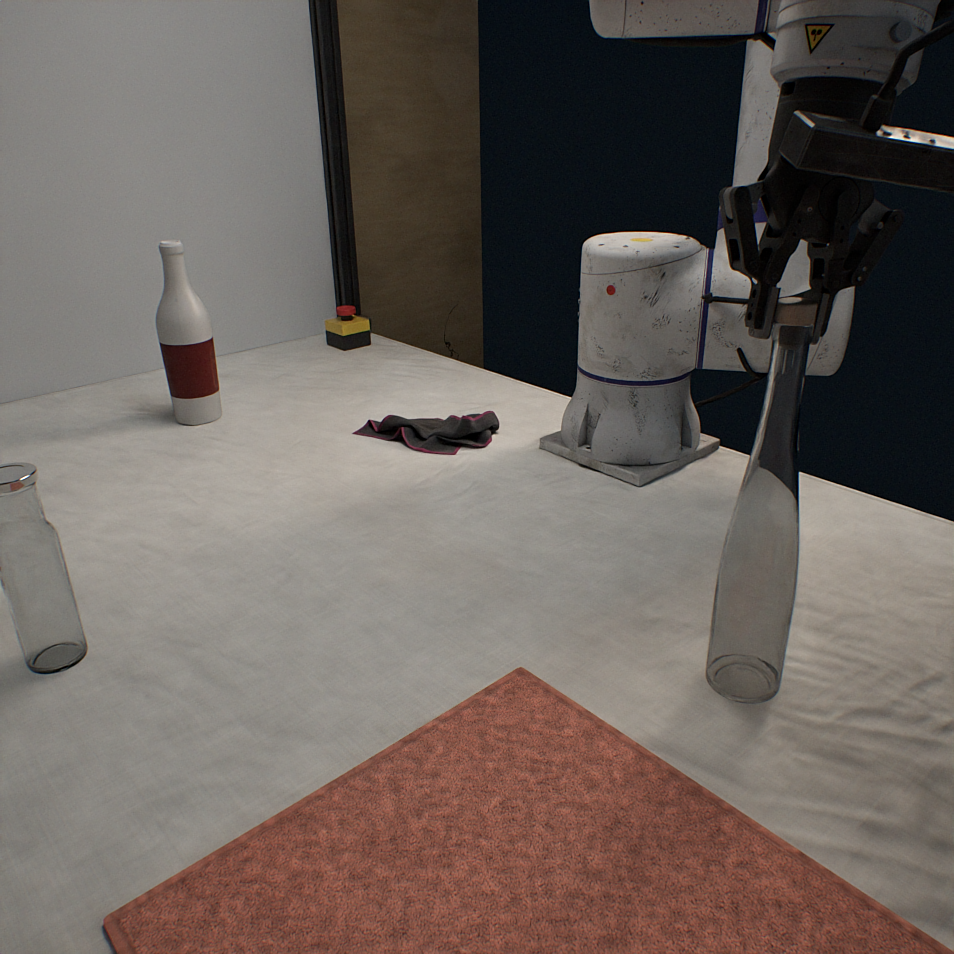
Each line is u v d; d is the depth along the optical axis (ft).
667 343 3.520
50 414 4.580
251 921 1.738
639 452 3.671
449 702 2.372
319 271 5.863
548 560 3.078
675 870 1.835
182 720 2.321
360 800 2.031
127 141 4.774
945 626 2.666
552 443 3.961
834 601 2.805
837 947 1.666
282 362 5.399
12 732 2.288
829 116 1.668
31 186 4.521
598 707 2.343
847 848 1.898
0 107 4.318
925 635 2.625
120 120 4.716
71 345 4.908
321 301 5.948
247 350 5.664
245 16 4.999
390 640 2.644
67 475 3.837
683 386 3.706
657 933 1.699
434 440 4.063
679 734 2.240
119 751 2.215
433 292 7.182
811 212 1.879
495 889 1.799
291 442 4.158
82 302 4.876
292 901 1.780
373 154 6.375
